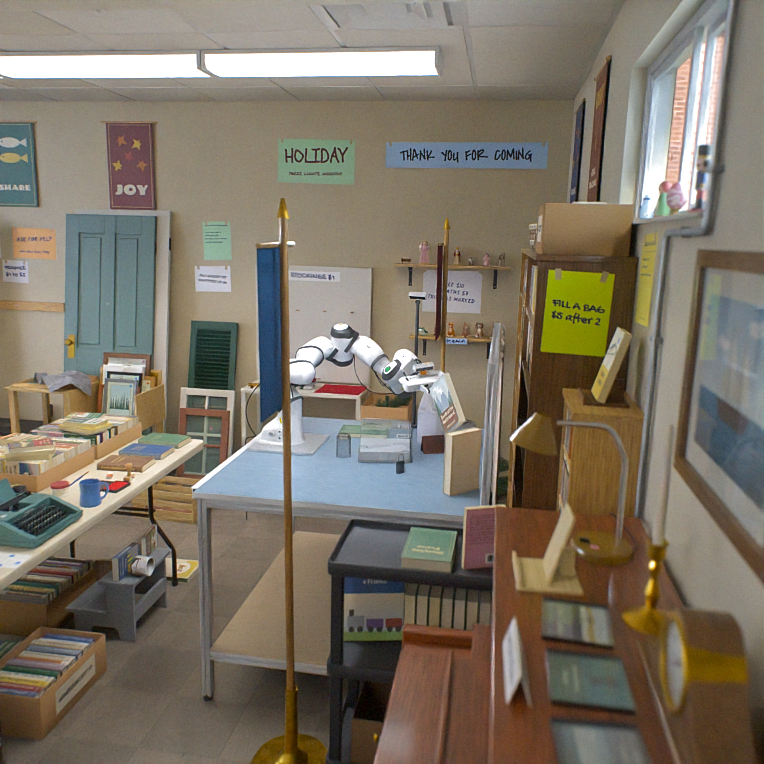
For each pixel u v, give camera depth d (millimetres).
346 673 2219
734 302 1261
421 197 4987
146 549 3421
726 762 931
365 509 2583
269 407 2196
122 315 5344
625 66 2681
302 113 5011
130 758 2550
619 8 2868
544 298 2266
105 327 5365
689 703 975
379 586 2442
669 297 1778
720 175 1418
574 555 1502
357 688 2567
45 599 3292
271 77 4255
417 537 2323
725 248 1359
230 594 3711
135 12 3060
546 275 2252
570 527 1451
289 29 3244
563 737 1024
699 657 990
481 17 3002
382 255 5108
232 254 5288
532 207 4879
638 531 1778
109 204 5369
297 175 5094
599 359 2274
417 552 2213
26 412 5822
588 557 1604
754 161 1229
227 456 5285
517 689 1143
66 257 5382
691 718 966
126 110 5211
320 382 5365
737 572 1198
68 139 5325
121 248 5313
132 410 4993
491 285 5023
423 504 2620
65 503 2761
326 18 3074
